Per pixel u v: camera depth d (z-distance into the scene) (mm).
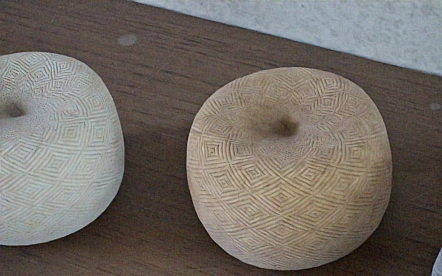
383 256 587
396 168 636
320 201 546
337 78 586
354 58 714
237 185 550
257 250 566
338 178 546
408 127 661
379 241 595
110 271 592
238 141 563
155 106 691
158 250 601
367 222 569
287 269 578
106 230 615
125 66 723
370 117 570
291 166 545
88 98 595
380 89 689
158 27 753
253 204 550
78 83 605
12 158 569
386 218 607
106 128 595
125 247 604
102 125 592
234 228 563
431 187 623
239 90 591
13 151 569
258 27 745
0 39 755
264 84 595
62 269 595
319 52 721
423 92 684
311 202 546
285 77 597
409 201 616
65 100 597
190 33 746
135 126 678
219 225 569
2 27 765
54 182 576
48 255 604
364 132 561
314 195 544
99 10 773
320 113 580
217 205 562
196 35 743
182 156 655
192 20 756
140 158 657
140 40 743
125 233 612
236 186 551
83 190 588
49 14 773
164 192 634
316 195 544
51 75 615
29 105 607
